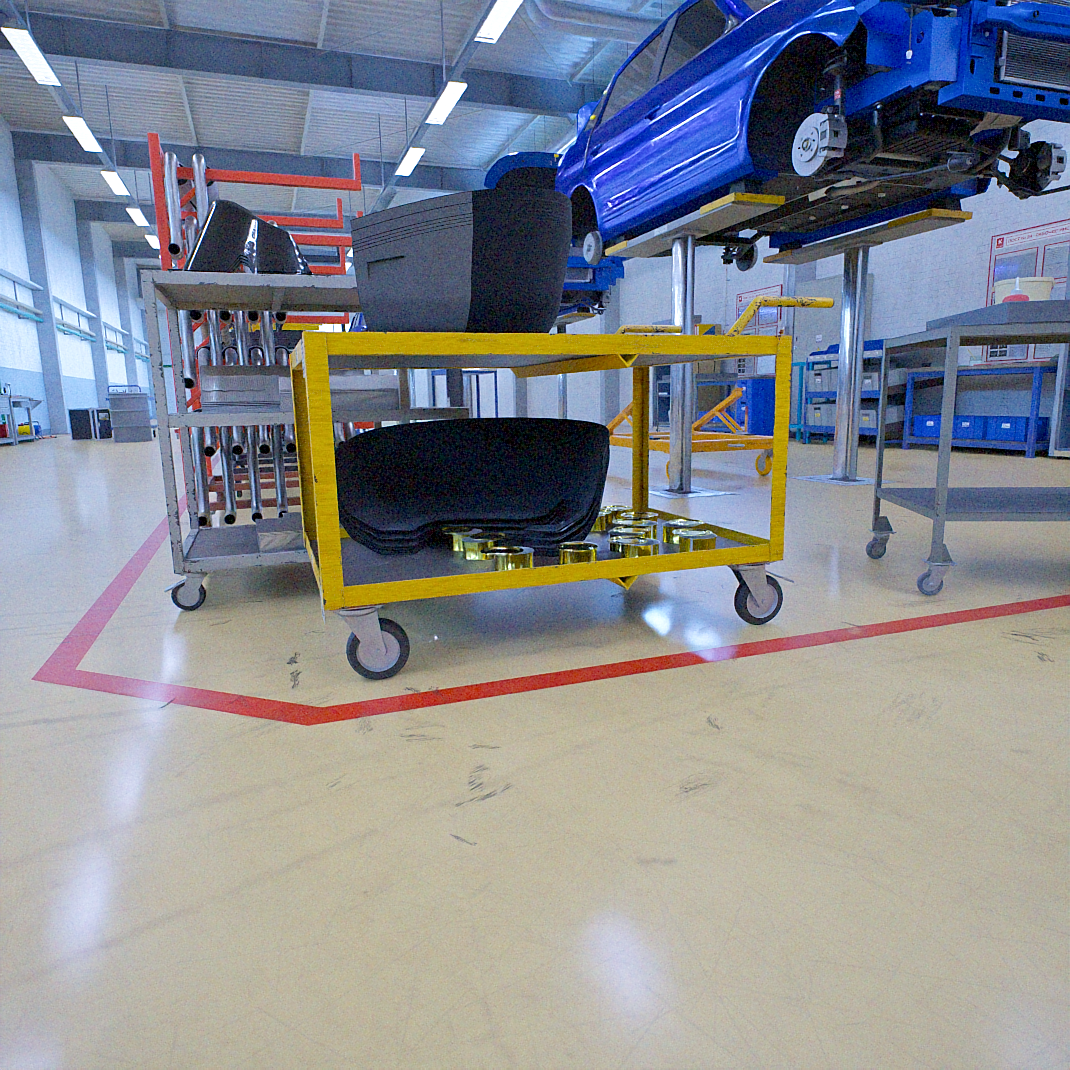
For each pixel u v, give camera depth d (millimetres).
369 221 1633
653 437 6196
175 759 1369
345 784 1266
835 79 3508
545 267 1752
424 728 1476
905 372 7976
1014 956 852
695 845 1075
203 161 3010
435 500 2415
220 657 1914
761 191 3974
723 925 912
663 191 4573
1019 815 1132
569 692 1640
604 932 904
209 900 978
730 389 12104
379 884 1003
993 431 7143
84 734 1481
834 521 3714
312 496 2344
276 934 913
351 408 2445
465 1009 795
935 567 2318
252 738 1448
